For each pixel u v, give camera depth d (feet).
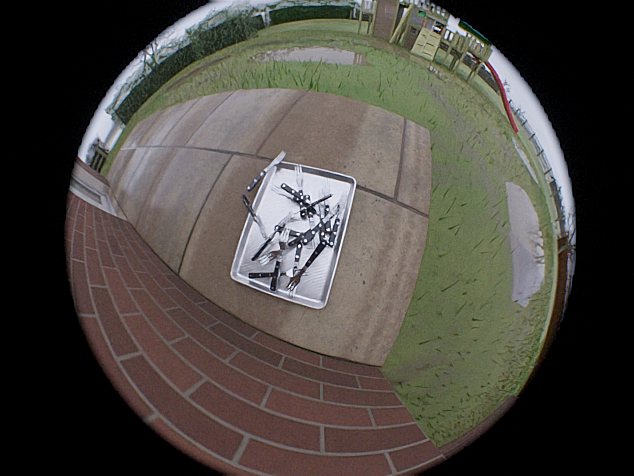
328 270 1.626
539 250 1.741
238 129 2.089
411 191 1.840
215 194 1.828
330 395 0.796
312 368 1.136
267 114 2.152
